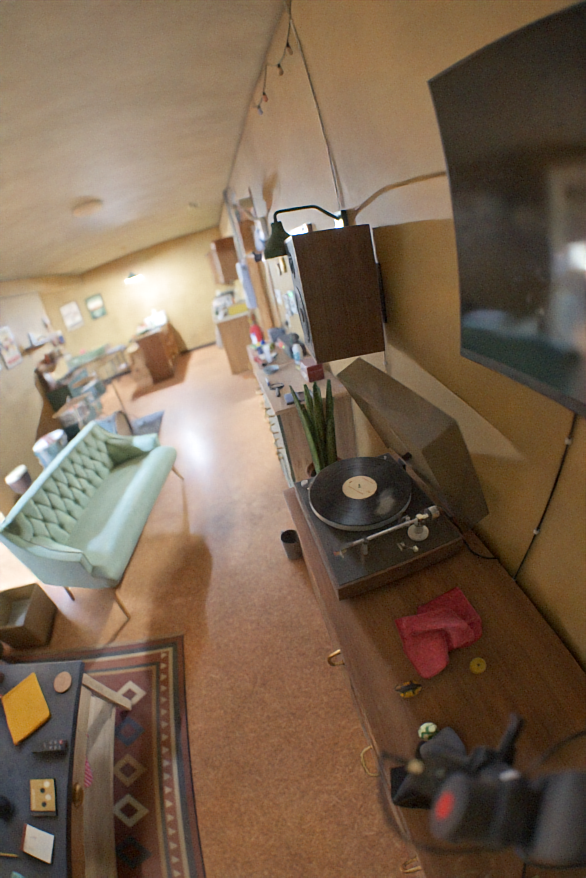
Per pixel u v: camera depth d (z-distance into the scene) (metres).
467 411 0.726
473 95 0.251
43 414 3.797
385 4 0.256
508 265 0.382
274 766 0.933
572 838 0.056
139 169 1.846
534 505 0.558
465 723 0.428
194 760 0.982
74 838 0.459
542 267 0.323
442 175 0.477
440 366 0.782
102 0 0.276
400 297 0.850
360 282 0.816
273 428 2.073
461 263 0.484
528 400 0.513
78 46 0.437
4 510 2.623
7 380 3.101
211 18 0.505
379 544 0.774
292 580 1.735
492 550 0.744
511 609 0.589
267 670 1.318
